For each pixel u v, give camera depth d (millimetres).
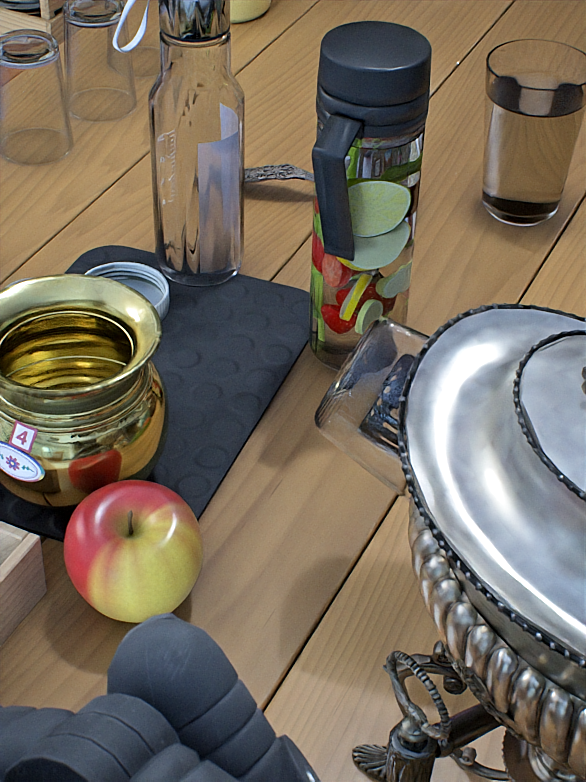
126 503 772
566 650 490
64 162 1158
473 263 1063
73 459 789
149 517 769
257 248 1071
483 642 545
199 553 771
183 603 800
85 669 762
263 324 993
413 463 561
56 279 840
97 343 877
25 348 868
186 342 975
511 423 553
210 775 229
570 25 1375
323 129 823
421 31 1357
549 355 559
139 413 805
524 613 505
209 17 900
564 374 545
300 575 818
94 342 877
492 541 536
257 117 1223
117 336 859
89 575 751
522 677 533
